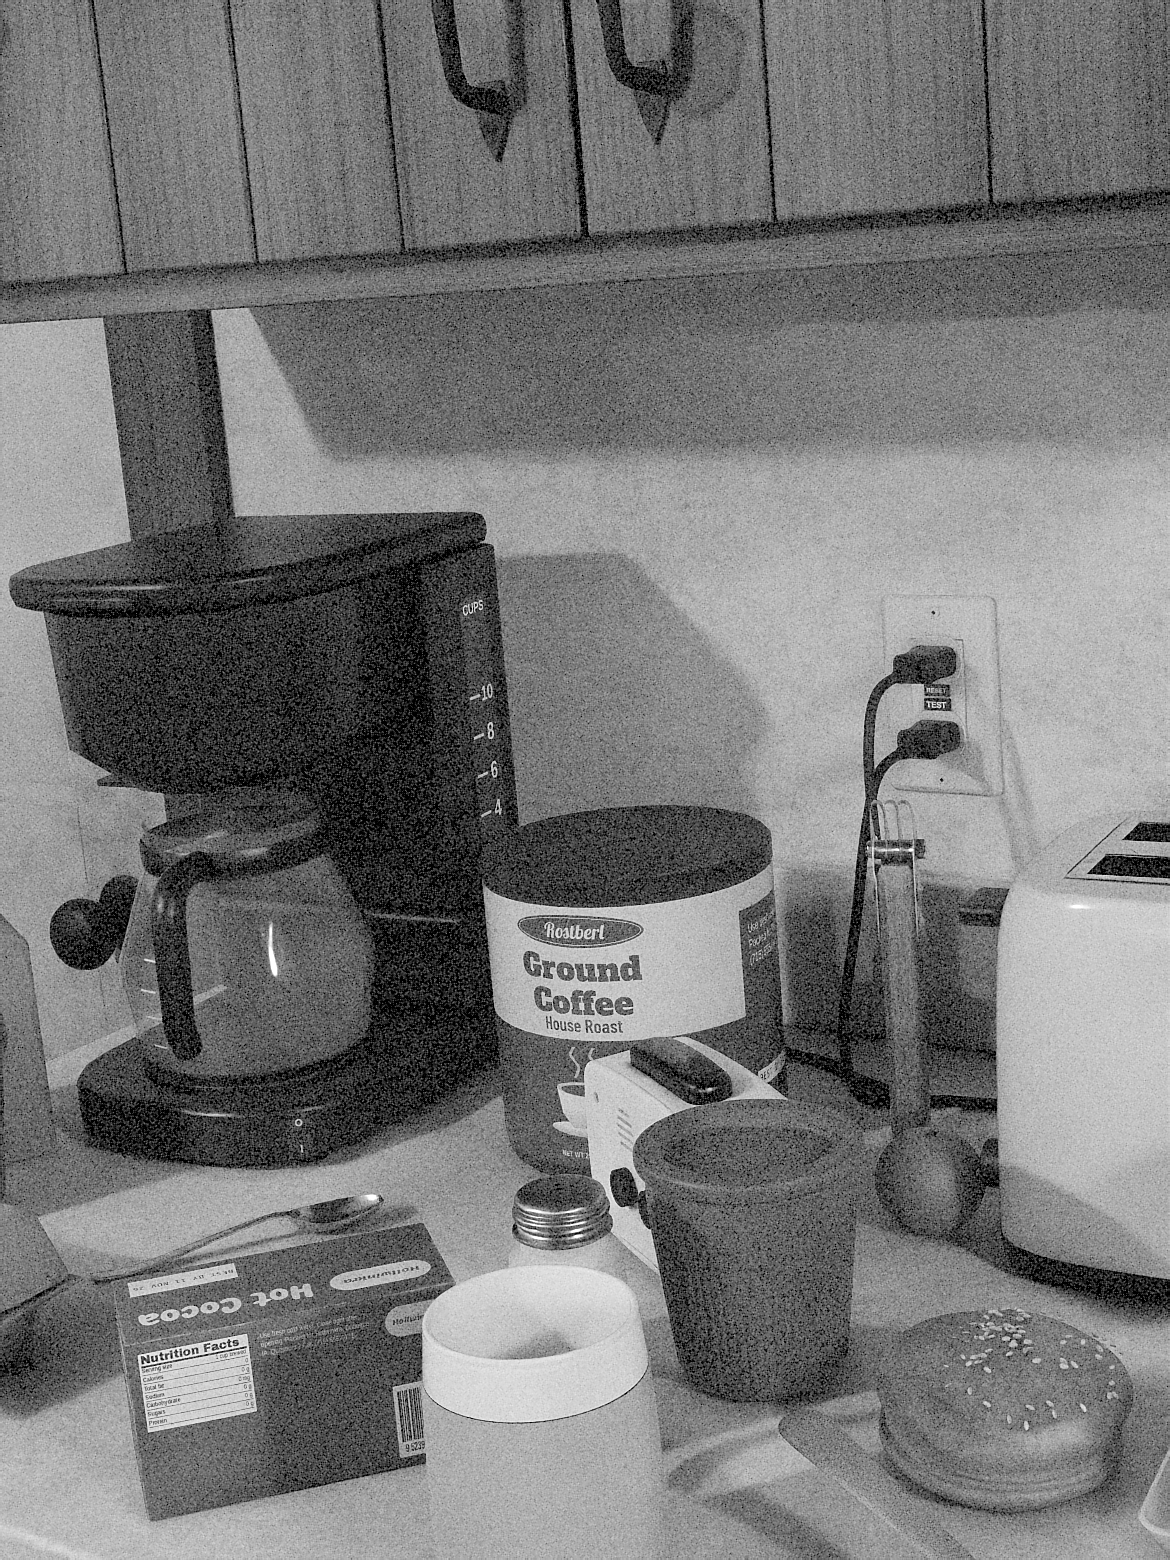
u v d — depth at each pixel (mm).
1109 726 1288
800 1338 964
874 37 924
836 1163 951
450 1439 804
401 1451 951
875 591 1350
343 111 1077
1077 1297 1051
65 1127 1364
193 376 1581
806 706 1394
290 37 1084
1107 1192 1028
